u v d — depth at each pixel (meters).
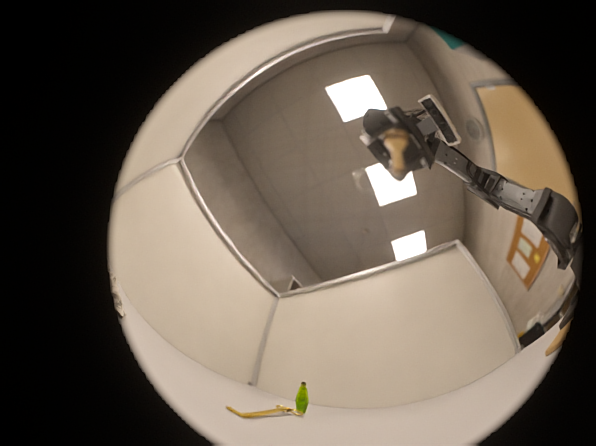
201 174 0.969
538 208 0.072
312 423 0.118
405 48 0.514
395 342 0.449
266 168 1.755
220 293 0.529
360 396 0.327
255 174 1.789
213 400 0.061
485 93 0.351
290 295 0.877
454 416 0.057
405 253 2.597
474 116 0.756
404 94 1.112
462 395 0.129
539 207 0.070
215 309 0.470
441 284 0.537
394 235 2.396
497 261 1.406
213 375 0.219
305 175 1.852
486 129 0.716
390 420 0.127
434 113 0.137
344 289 0.751
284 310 0.792
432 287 0.548
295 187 1.949
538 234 0.538
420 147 0.161
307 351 0.541
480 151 1.036
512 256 1.039
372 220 2.248
